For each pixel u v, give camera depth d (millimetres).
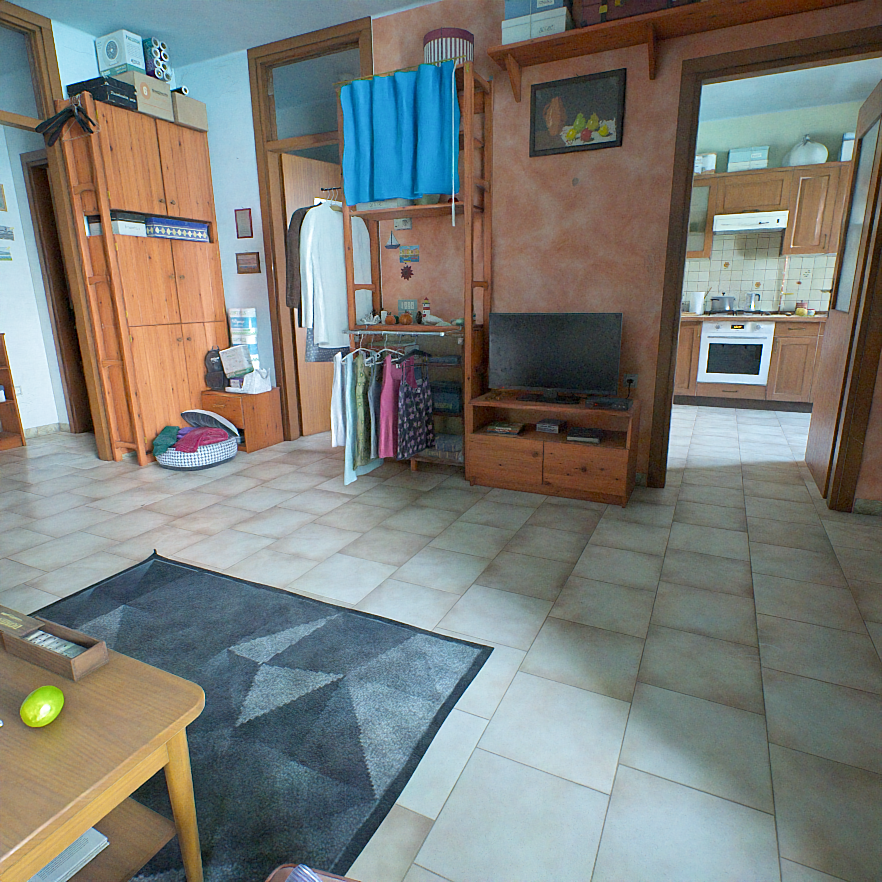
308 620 1964
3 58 3887
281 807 1244
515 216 3271
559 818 1214
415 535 2665
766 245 5483
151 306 3757
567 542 2568
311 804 1250
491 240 3336
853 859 1118
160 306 3817
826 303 5379
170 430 3892
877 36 2408
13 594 2177
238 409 4023
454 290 3544
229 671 1700
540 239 3239
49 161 3504
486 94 3140
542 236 3230
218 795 1277
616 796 1266
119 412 3880
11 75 4136
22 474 3693
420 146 2981
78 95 3306
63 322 4602
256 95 3837
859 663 1706
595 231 3098
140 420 3789
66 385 4702
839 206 4917
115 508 3065
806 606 2019
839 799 1250
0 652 1113
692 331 5439
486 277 3385
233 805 1251
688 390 5571
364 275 3708
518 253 3313
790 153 5063
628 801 1253
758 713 1510
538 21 2777
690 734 1440
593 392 3066
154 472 3697
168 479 3548
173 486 3414
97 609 2053
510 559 2410
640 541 2567
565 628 1906
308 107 4864
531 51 2867
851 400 2760
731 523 2753
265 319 4275
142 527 2804
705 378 5478
